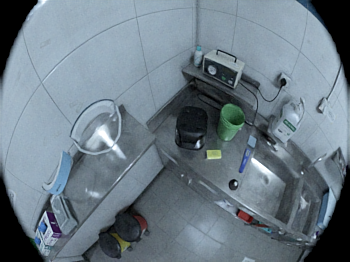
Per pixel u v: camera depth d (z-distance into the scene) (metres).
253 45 0.515
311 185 0.438
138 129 0.518
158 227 1.197
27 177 0.155
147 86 0.654
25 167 0.149
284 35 0.303
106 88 0.447
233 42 0.602
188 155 0.798
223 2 0.431
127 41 0.405
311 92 0.324
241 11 0.405
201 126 0.717
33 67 0.121
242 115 0.718
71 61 0.256
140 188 1.283
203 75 0.738
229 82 0.637
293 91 0.456
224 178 0.691
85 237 0.684
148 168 1.197
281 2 0.162
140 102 0.673
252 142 0.786
